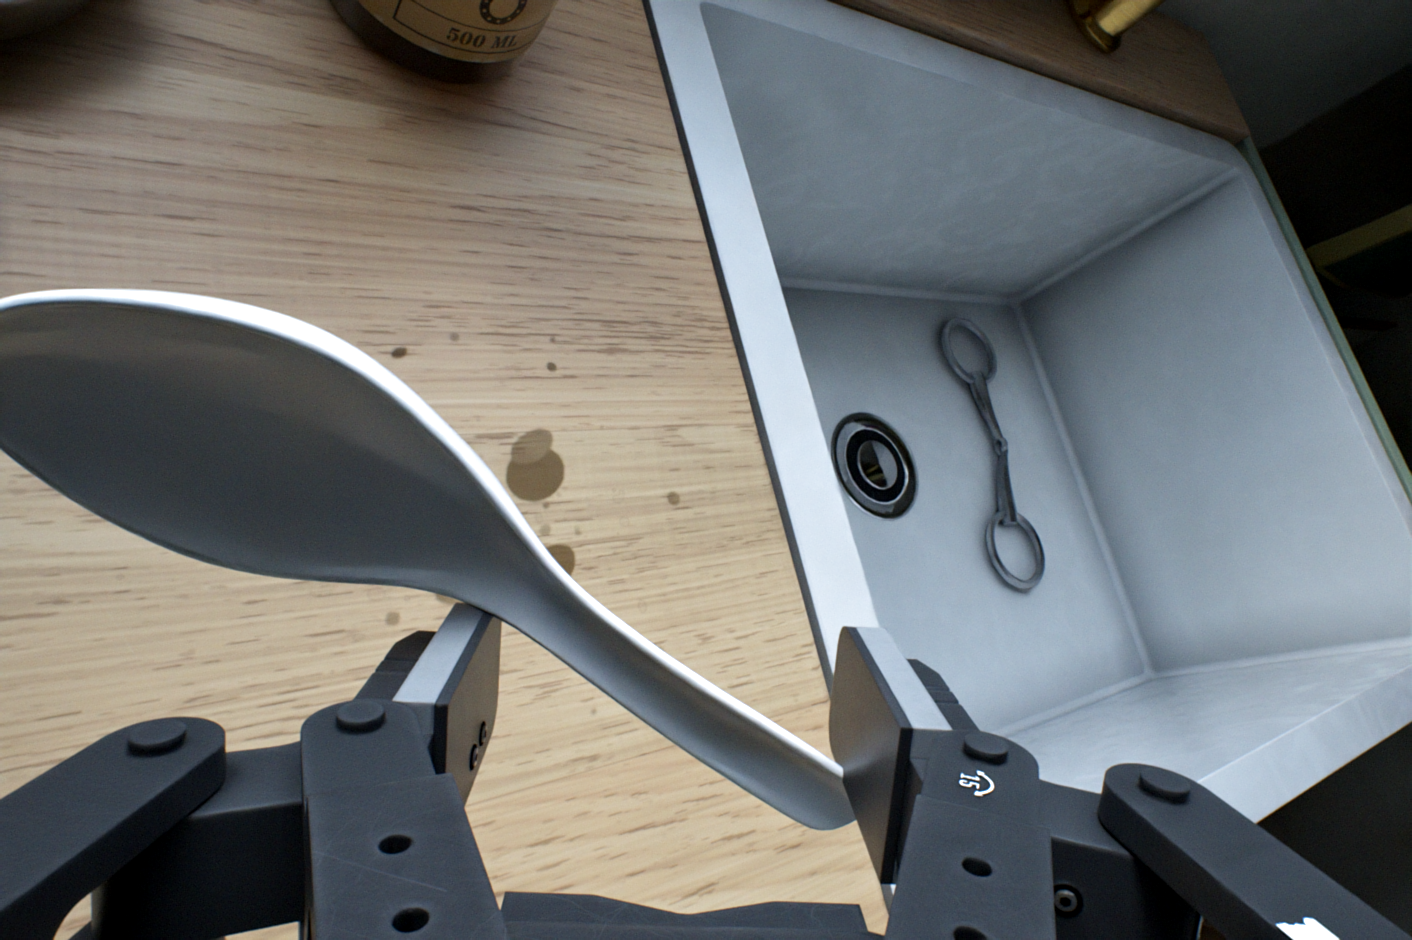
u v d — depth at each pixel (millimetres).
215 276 239
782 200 595
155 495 123
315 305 251
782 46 449
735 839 264
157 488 123
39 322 103
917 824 79
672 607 281
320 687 217
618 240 324
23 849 73
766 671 291
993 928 66
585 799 243
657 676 133
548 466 274
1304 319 691
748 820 268
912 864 73
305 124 270
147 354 113
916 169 600
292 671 215
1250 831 91
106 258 225
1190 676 749
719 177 367
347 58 287
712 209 357
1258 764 430
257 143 259
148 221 234
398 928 62
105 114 238
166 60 253
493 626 134
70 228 223
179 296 101
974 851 75
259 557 130
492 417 270
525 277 295
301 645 218
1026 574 751
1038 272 840
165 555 209
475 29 281
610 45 359
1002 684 686
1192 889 85
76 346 109
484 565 135
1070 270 846
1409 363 1475
